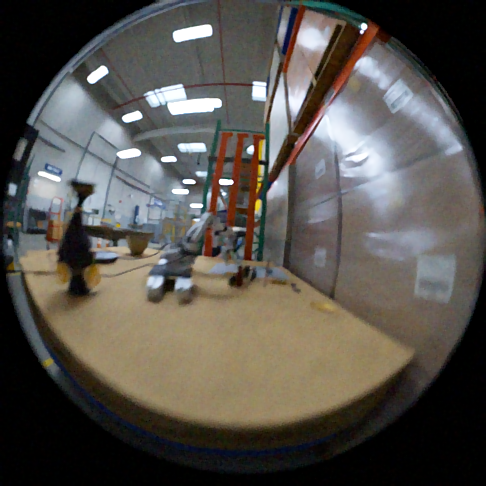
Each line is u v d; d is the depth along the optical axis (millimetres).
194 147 11768
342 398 69
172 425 52
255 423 58
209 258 1111
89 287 232
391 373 64
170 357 149
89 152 4082
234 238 699
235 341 222
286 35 710
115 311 210
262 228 1383
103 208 6126
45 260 197
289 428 57
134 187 8975
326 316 312
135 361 113
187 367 139
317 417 59
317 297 454
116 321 181
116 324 172
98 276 260
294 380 125
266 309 368
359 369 109
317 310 353
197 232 536
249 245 1213
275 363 165
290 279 707
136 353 130
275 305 396
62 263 167
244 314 333
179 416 54
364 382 79
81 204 218
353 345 174
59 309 97
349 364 129
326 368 136
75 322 106
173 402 71
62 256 163
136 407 52
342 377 107
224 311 339
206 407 76
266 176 1409
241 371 147
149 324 216
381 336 167
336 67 334
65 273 173
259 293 493
